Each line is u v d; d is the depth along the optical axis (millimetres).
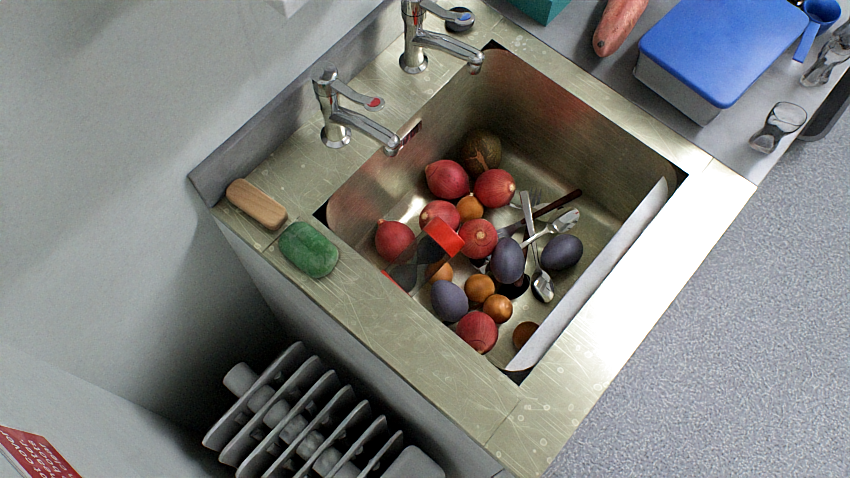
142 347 1144
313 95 1034
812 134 2032
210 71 836
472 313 1152
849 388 1834
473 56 973
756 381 1837
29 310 851
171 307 1136
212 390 1529
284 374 1290
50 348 937
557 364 933
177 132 860
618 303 967
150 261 997
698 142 1068
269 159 1044
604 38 1072
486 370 927
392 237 1184
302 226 970
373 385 1227
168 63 770
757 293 1931
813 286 1942
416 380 921
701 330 1887
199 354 1347
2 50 598
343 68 1054
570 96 1105
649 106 1092
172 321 1170
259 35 866
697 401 1814
